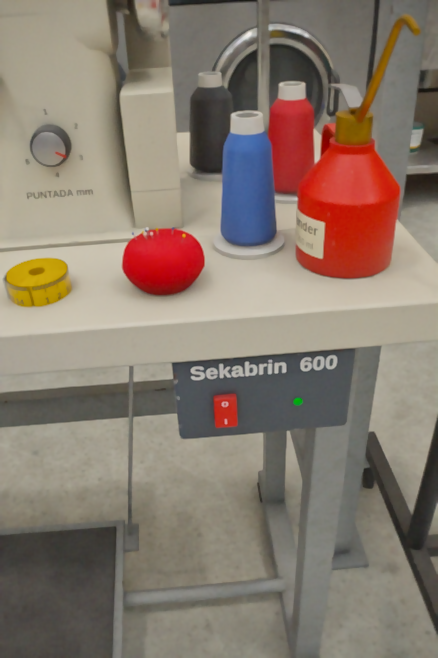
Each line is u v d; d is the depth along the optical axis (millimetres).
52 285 425
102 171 519
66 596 912
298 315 408
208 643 951
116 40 523
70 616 889
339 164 412
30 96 481
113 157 517
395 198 419
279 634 958
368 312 411
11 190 521
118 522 1006
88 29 457
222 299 425
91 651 852
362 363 821
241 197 459
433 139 2724
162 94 471
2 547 973
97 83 484
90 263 486
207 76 607
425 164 2413
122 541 981
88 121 495
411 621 964
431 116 2797
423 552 927
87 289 447
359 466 944
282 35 1771
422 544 924
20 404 963
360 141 407
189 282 427
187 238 431
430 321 419
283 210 567
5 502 1227
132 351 414
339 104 1945
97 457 1331
